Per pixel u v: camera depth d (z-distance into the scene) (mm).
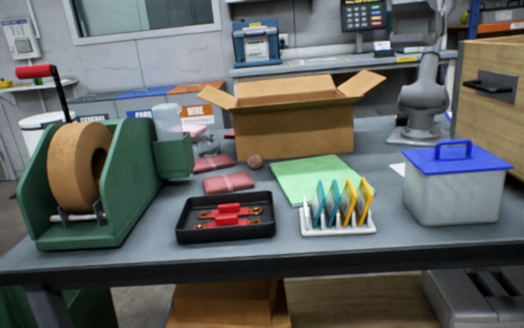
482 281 1157
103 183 569
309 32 2855
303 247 567
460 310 1043
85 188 605
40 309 648
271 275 614
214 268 567
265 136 935
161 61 2974
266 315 928
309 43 2886
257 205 708
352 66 2335
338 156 932
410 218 617
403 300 1256
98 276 580
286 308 998
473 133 765
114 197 600
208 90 1015
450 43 2851
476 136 755
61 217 623
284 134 933
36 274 582
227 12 2820
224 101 978
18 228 2449
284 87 1134
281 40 2825
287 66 2366
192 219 679
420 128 971
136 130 709
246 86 1161
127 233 639
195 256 572
